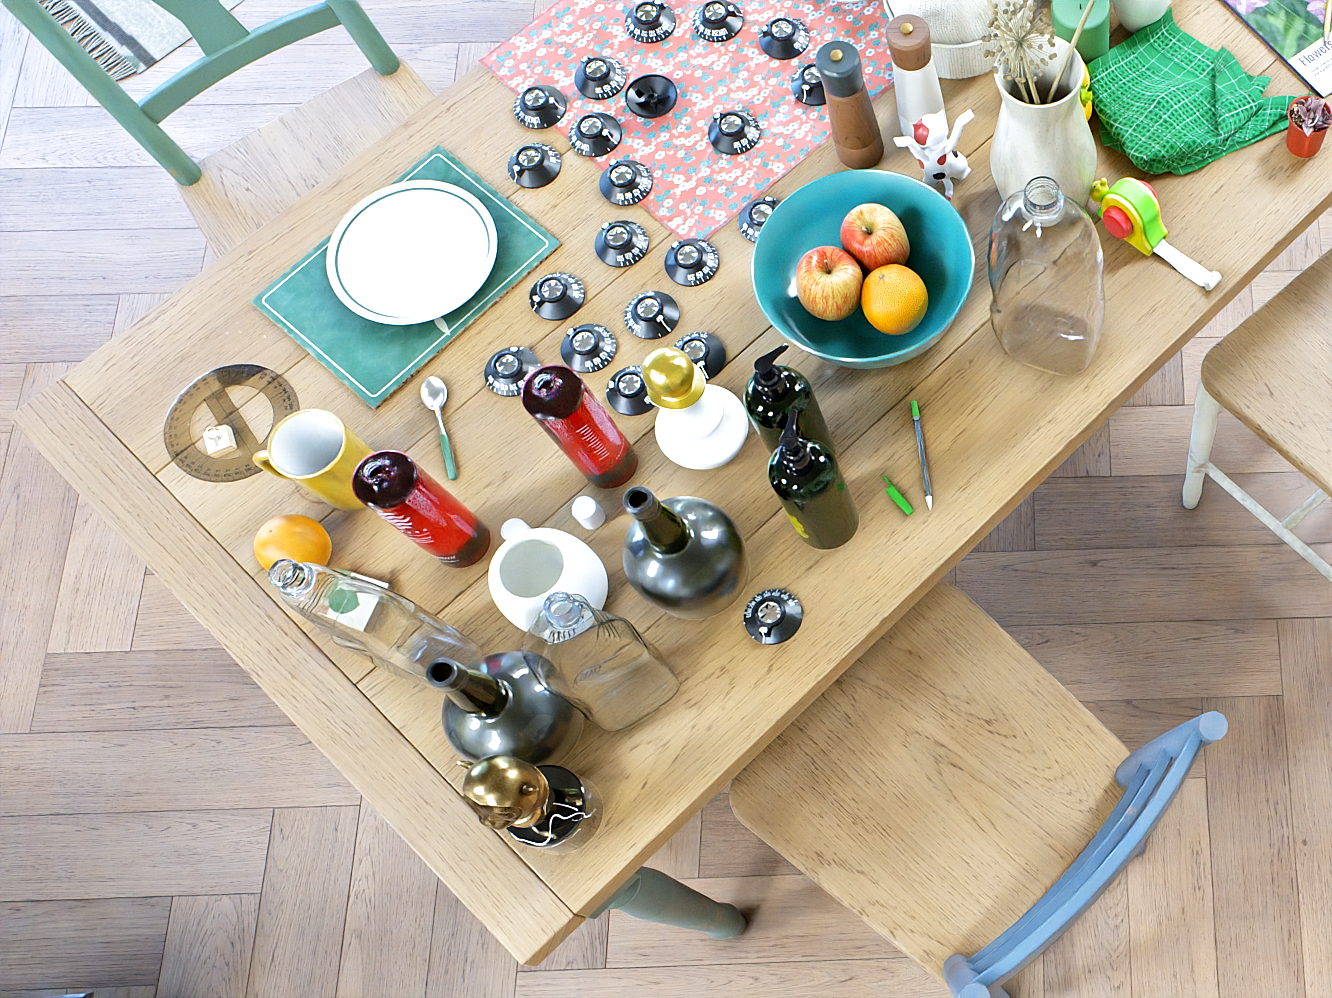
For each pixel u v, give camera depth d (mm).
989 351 1469
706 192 1519
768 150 1538
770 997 1988
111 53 2448
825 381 1454
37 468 2210
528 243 1490
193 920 2002
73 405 1425
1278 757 2114
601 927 2012
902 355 1378
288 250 1486
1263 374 1801
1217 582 2199
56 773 2062
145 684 2106
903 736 1642
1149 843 2069
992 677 1667
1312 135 1509
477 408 1435
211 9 1738
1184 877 2055
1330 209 2416
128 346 1447
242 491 1401
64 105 2419
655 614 1371
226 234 1828
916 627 1684
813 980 1997
